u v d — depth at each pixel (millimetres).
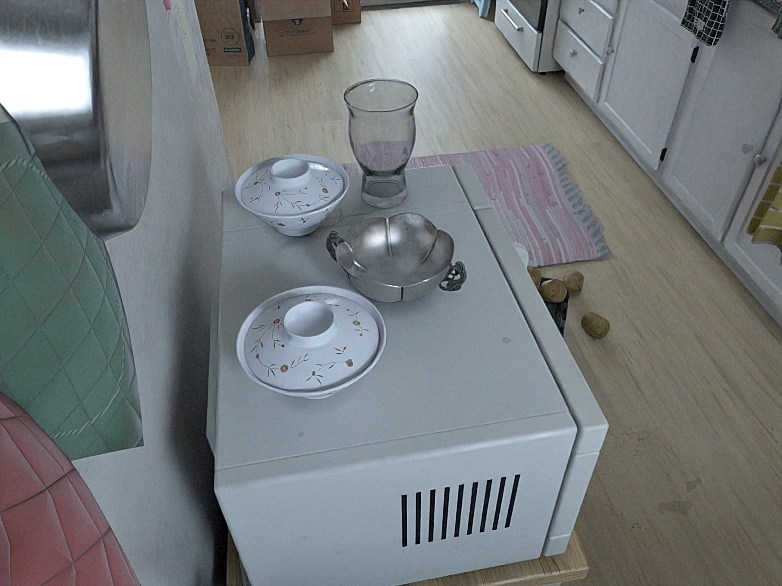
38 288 301
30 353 301
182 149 944
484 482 614
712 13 2043
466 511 646
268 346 576
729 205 2171
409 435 580
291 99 3464
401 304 707
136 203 416
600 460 1781
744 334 2122
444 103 3395
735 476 1739
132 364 397
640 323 2168
